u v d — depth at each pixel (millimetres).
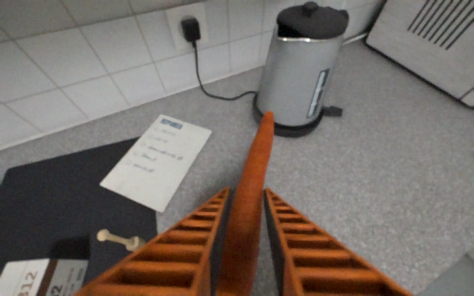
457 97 502
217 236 91
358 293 66
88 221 346
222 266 123
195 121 483
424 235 332
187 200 369
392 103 515
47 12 316
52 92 404
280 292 78
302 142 444
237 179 393
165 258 80
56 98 416
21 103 393
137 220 347
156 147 433
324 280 66
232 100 525
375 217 349
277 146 439
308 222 102
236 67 577
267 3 476
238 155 426
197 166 411
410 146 436
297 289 58
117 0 345
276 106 406
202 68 526
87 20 346
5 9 294
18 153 432
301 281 66
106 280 63
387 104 513
